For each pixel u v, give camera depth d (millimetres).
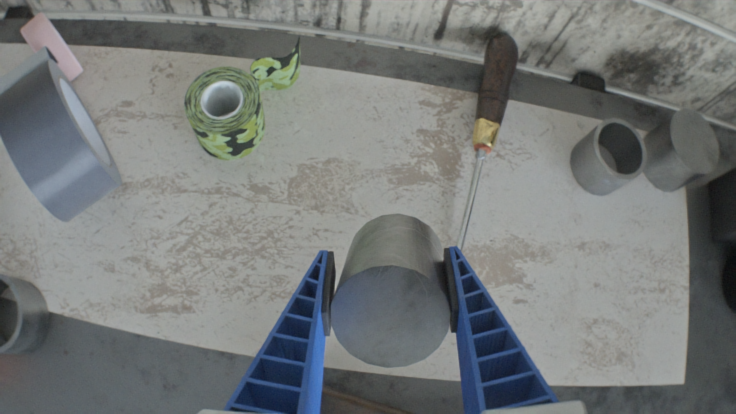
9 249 366
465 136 428
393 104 430
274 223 394
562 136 437
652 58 425
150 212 387
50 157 293
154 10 462
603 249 411
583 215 418
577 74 480
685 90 460
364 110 426
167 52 428
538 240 408
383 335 171
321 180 406
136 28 433
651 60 429
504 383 129
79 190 318
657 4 354
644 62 435
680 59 414
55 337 352
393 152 418
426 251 183
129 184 392
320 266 182
